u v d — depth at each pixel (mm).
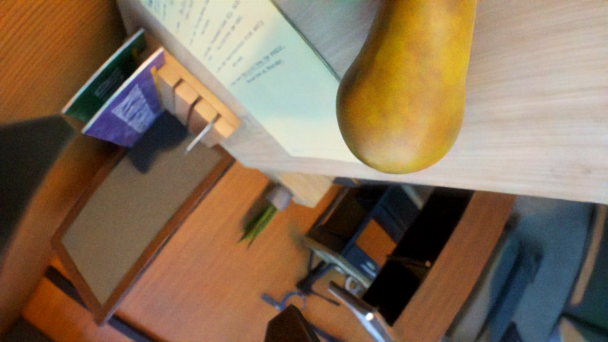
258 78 280
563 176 117
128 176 940
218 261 2053
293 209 2253
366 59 102
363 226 1834
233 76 319
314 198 1815
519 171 142
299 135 336
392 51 89
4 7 180
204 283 2021
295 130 332
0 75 257
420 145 108
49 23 287
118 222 882
